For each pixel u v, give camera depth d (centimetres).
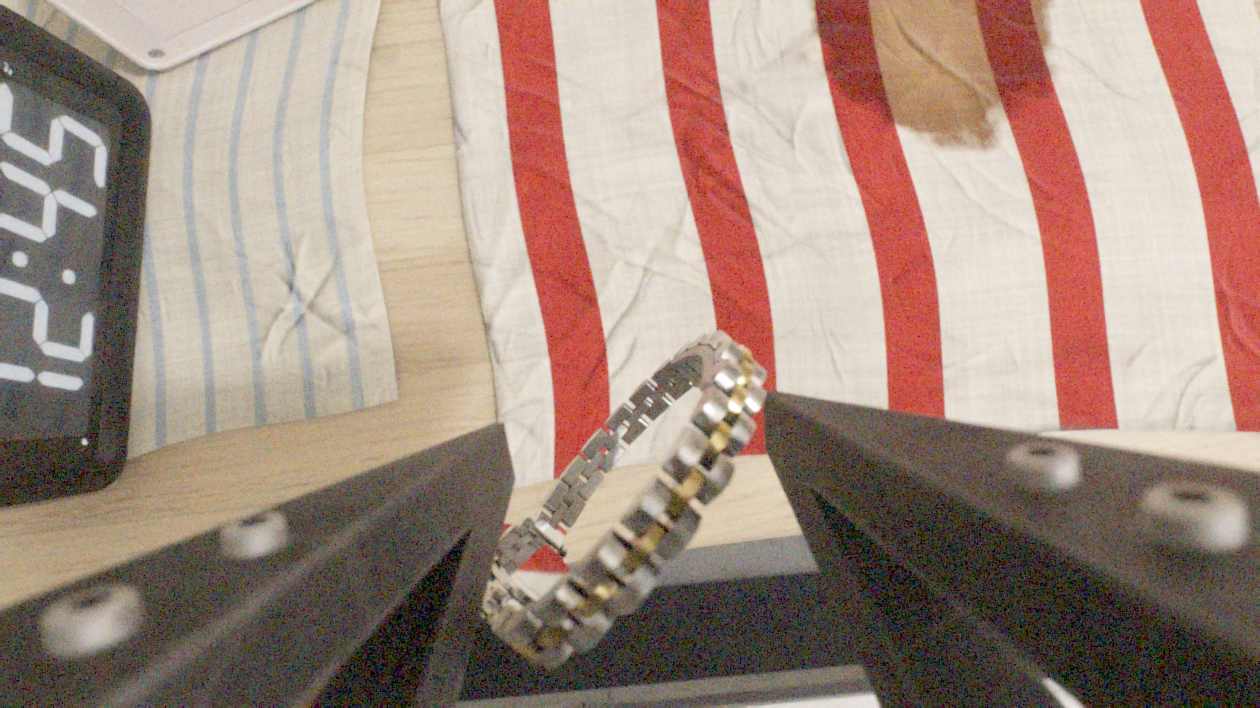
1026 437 5.7
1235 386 23.6
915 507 5.3
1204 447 23.6
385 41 25.1
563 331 24.0
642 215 24.4
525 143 24.6
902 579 7.0
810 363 23.9
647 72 24.9
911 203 24.3
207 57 25.1
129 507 23.8
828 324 24.0
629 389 23.8
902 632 6.5
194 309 24.2
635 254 24.3
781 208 24.4
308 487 23.8
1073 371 23.7
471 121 24.7
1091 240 24.2
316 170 24.5
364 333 24.0
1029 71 24.7
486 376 24.0
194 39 23.9
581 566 6.9
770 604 74.7
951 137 24.5
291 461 23.9
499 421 23.7
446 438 23.9
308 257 24.3
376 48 25.1
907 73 24.8
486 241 24.3
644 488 7.2
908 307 24.0
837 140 24.6
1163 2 24.9
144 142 23.7
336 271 24.2
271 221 24.4
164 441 23.8
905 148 24.5
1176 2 24.9
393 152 24.8
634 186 24.5
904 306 24.0
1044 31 24.9
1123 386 23.7
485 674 74.3
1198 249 24.1
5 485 18.9
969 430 6.1
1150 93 24.6
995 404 23.6
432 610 7.2
